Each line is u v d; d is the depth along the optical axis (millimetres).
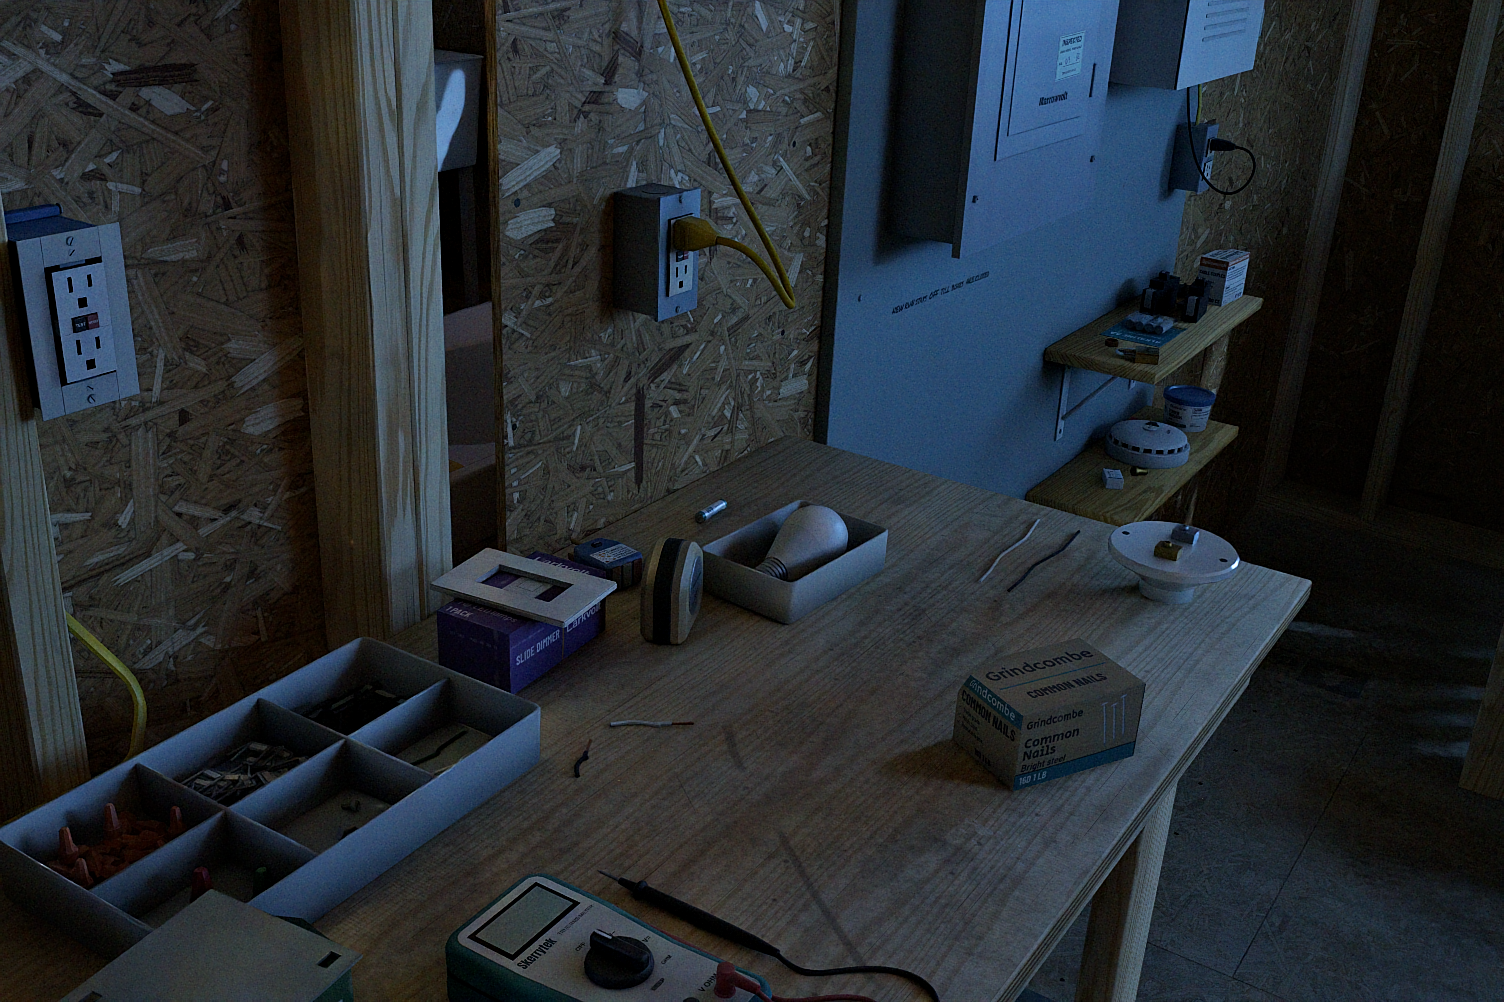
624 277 1294
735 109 1392
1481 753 2559
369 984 820
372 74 1033
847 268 1614
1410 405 3581
